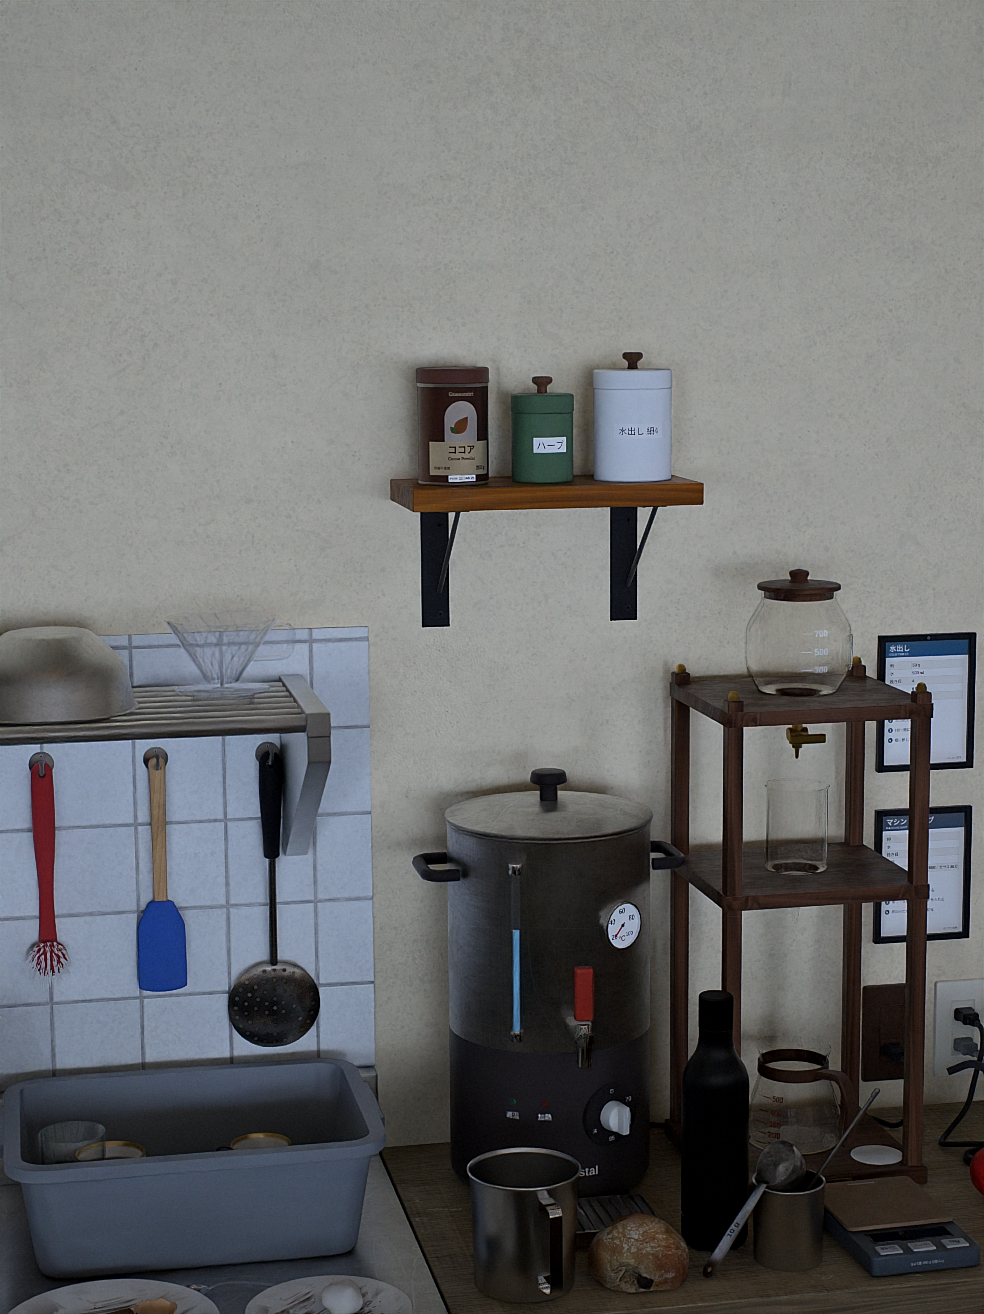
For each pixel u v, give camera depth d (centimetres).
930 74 271.3
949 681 282.6
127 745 263.9
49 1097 261.9
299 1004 270.2
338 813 269.8
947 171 273.5
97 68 253.1
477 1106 258.4
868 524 278.0
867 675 280.8
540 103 263.0
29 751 261.8
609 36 263.4
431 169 261.7
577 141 264.5
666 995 281.9
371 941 272.8
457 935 258.5
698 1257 245.1
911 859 258.4
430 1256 245.9
